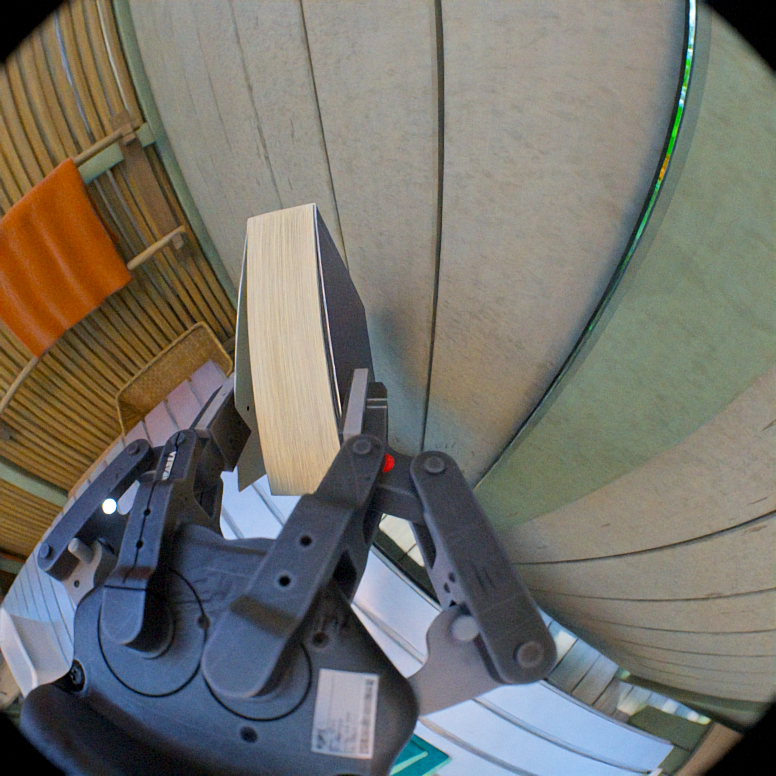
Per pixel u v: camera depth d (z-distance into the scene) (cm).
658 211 5.7
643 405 10.3
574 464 16.7
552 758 12.5
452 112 10.4
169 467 7.1
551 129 8.0
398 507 7.7
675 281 6.4
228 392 10.2
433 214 16.4
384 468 7.8
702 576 12.9
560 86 6.2
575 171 8.7
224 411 9.6
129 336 66.8
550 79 6.2
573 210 10.1
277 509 36.2
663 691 28.1
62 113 17.5
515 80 7.2
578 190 9.3
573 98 6.3
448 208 15.3
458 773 13.8
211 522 7.6
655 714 29.2
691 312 6.4
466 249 16.5
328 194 22.0
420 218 17.4
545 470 19.7
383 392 10.6
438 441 40.7
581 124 7.0
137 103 30.8
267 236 10.1
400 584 29.4
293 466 10.3
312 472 10.3
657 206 5.6
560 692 19.4
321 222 10.9
